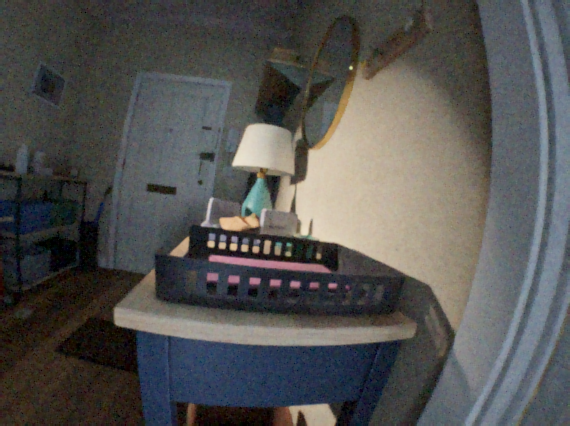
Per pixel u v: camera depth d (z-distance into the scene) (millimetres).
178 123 2191
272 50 1323
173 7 1907
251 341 238
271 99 1848
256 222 798
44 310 1134
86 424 566
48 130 1635
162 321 221
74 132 1989
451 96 280
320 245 535
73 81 1795
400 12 393
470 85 243
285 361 269
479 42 218
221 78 2211
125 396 776
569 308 2087
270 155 940
